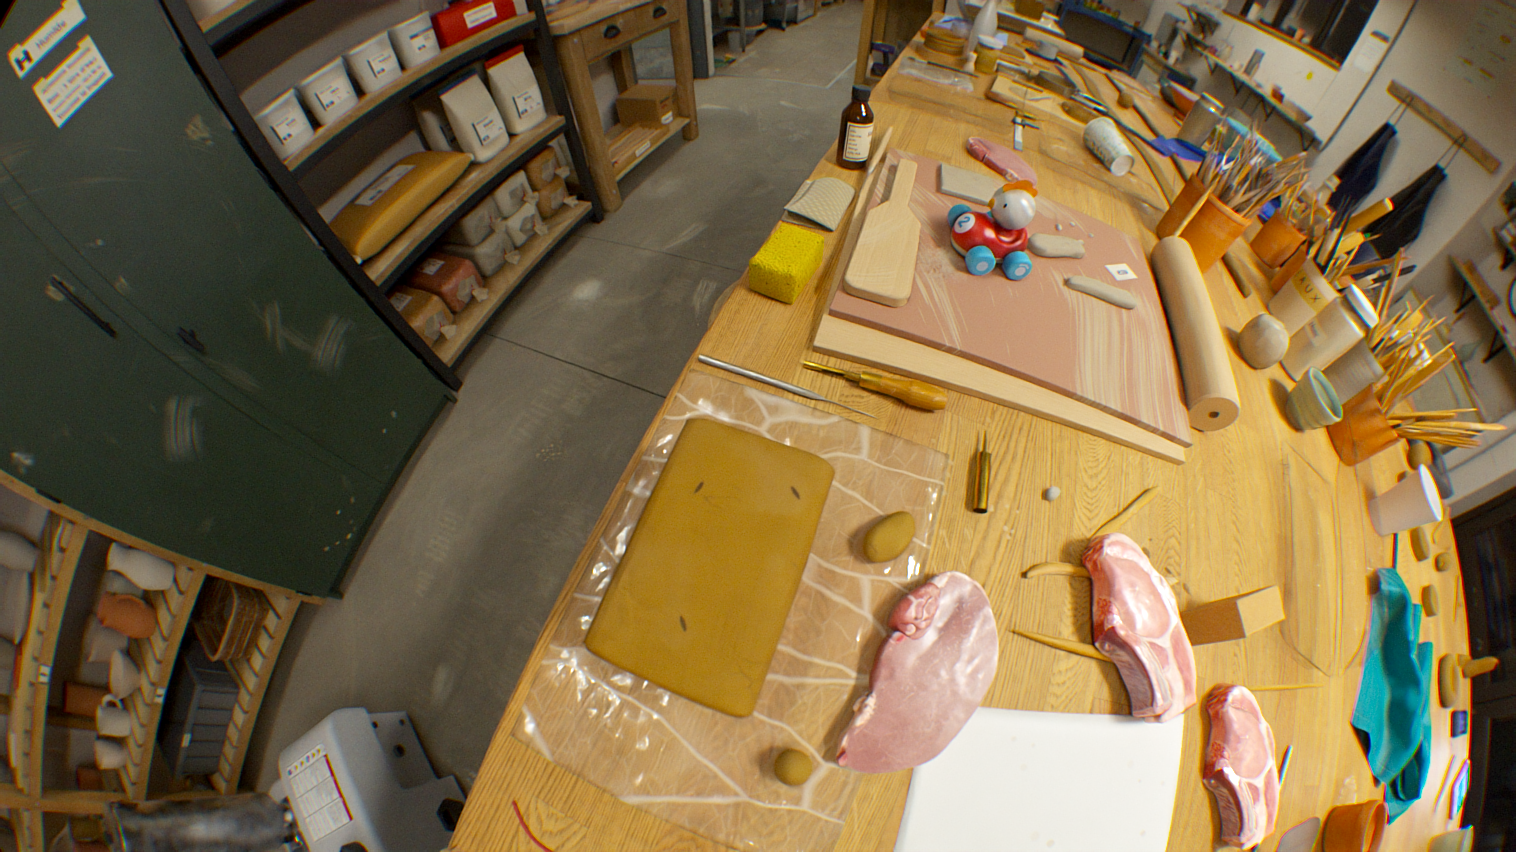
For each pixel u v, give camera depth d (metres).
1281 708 0.205
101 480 0.247
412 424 1.108
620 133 1.880
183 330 0.379
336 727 0.539
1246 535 0.289
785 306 0.400
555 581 1.037
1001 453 0.331
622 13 1.176
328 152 0.595
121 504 0.294
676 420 0.343
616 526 0.303
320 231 0.662
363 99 0.631
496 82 0.998
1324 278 0.332
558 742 0.232
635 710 0.246
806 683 0.255
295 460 0.738
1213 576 0.273
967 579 0.270
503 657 0.937
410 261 0.957
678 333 1.410
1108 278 0.416
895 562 0.293
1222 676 0.231
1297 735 0.187
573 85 1.212
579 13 1.049
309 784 0.449
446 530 1.086
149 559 0.408
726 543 0.224
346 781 0.476
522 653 0.946
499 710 0.873
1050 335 0.367
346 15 0.595
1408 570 0.232
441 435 1.231
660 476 0.246
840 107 2.321
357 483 0.950
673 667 0.195
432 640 0.939
